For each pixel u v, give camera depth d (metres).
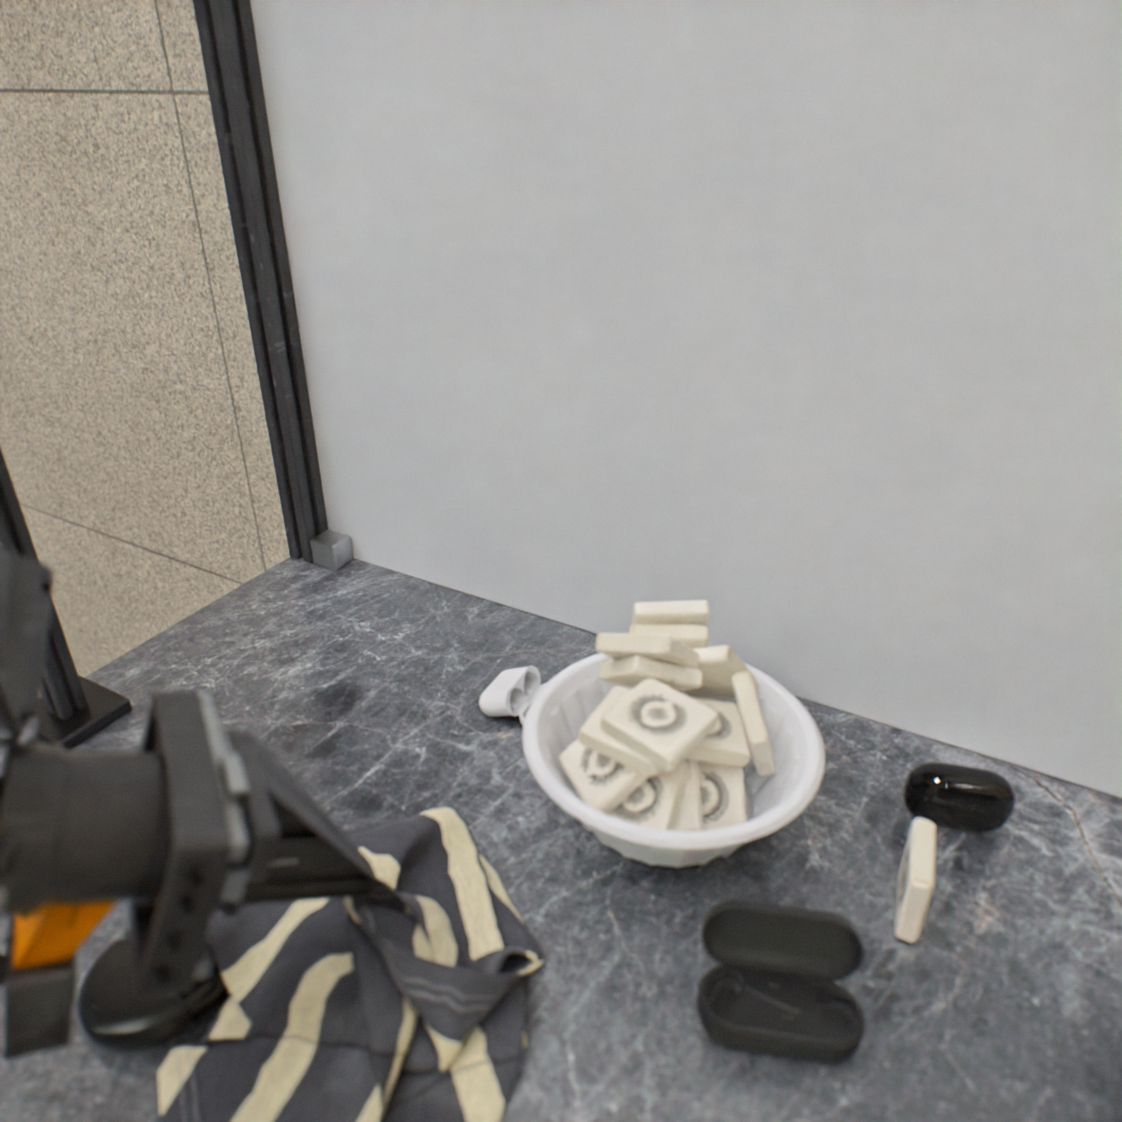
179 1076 0.406
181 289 0.998
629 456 0.642
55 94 0.964
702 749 0.503
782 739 0.538
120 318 1.077
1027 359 0.485
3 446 1.363
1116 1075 0.411
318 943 0.428
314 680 0.679
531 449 0.685
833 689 0.641
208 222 0.931
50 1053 0.421
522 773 0.588
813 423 0.562
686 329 0.577
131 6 0.857
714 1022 0.413
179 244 0.968
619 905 0.495
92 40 0.902
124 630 1.424
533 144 0.575
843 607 0.608
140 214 0.979
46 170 1.027
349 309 0.716
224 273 0.952
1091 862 0.521
